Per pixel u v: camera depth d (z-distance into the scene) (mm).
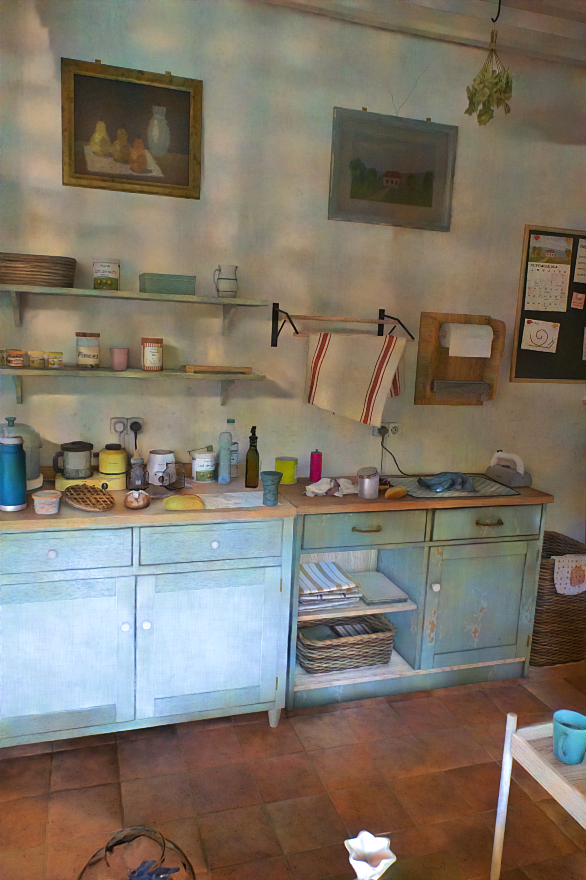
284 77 2722
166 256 2699
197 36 2593
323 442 3055
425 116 2937
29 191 2505
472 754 2484
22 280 2378
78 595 2244
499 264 3180
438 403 3191
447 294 3121
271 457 2989
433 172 2987
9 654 2215
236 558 2410
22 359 2425
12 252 2523
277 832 2054
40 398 2643
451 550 2803
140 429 2751
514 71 3032
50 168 2513
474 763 2434
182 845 1984
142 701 2382
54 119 2489
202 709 2461
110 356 2550
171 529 2305
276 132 2750
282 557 2455
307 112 2775
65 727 2310
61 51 2458
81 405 2696
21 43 2414
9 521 2116
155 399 2785
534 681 3040
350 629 3043
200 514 2308
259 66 2684
